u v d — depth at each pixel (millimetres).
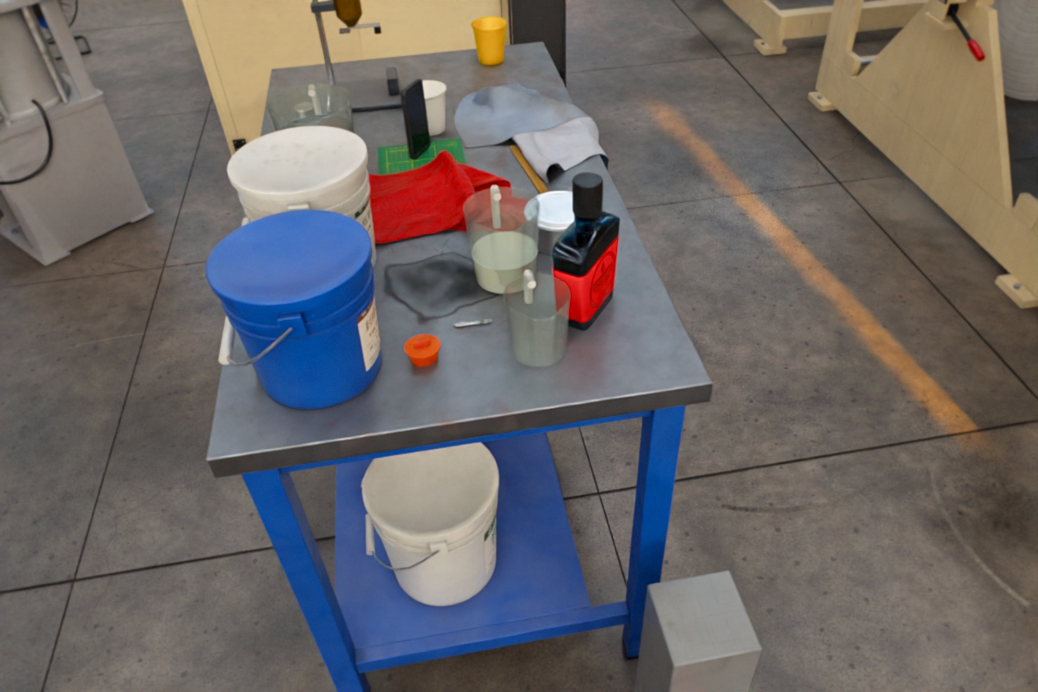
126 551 1943
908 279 2645
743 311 2548
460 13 2956
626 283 1291
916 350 2388
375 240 1386
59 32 2604
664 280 2682
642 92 3774
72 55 2663
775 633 1733
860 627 1737
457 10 2947
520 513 1772
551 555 1689
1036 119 3451
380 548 1715
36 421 2281
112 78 4094
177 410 2297
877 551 1877
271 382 1076
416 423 1076
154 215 3091
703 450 2124
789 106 3617
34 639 1777
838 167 3200
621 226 1415
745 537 1917
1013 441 2114
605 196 1492
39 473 2136
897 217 2920
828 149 3312
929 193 2957
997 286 2603
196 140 3550
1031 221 2478
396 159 1617
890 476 2040
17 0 2460
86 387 2380
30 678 1709
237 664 1718
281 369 1043
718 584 1270
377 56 3006
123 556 1932
